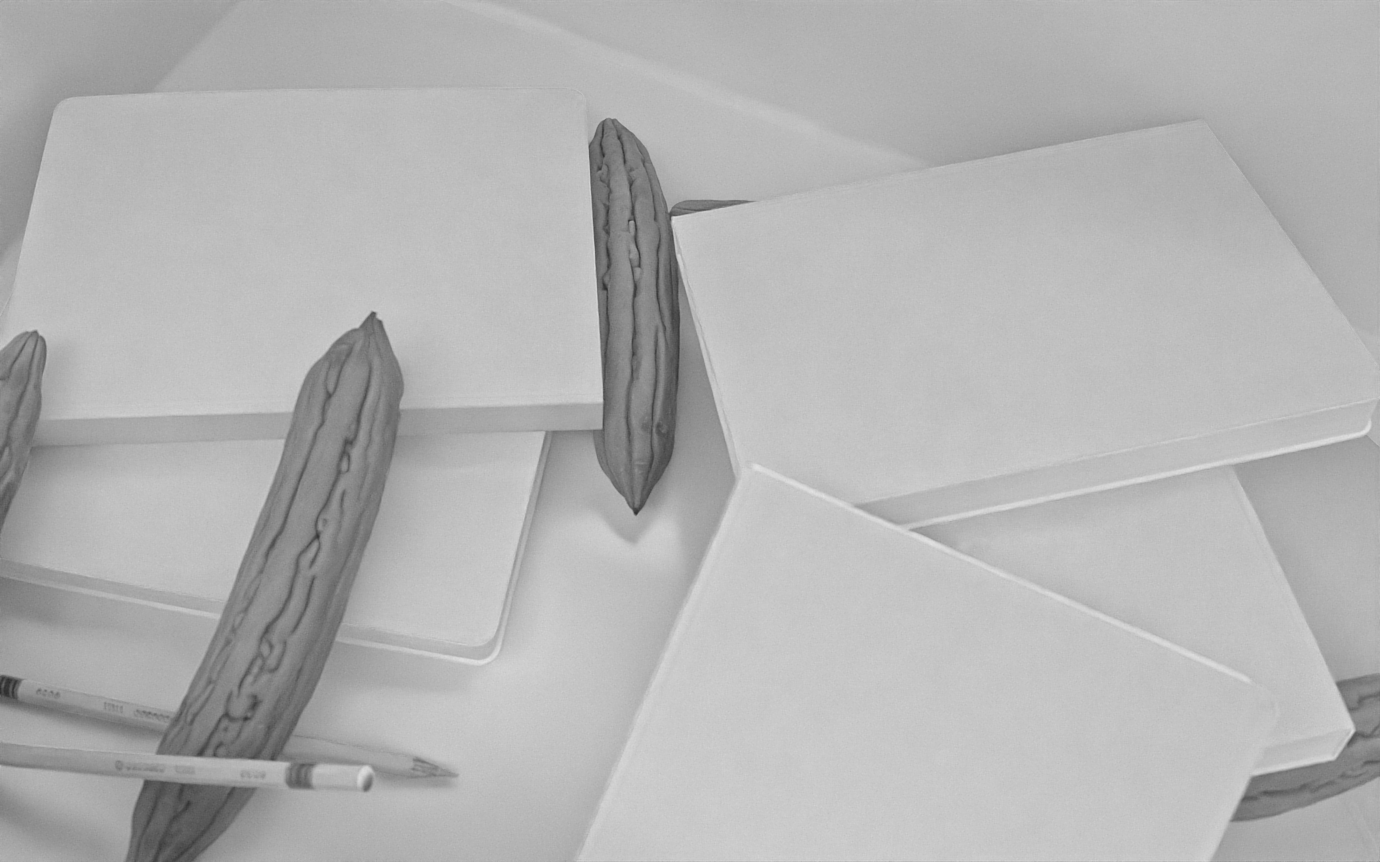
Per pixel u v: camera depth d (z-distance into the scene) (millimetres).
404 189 487
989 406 413
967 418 411
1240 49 475
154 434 445
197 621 441
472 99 511
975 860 328
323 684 434
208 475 446
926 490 394
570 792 423
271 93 505
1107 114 522
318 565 397
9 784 406
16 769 409
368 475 411
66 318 449
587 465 487
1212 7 466
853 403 418
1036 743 326
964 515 409
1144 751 322
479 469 456
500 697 437
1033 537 403
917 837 330
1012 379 419
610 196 511
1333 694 361
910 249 462
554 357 458
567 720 435
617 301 483
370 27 599
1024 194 475
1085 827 324
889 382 423
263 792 414
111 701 417
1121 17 486
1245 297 434
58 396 434
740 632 337
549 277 474
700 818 339
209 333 451
